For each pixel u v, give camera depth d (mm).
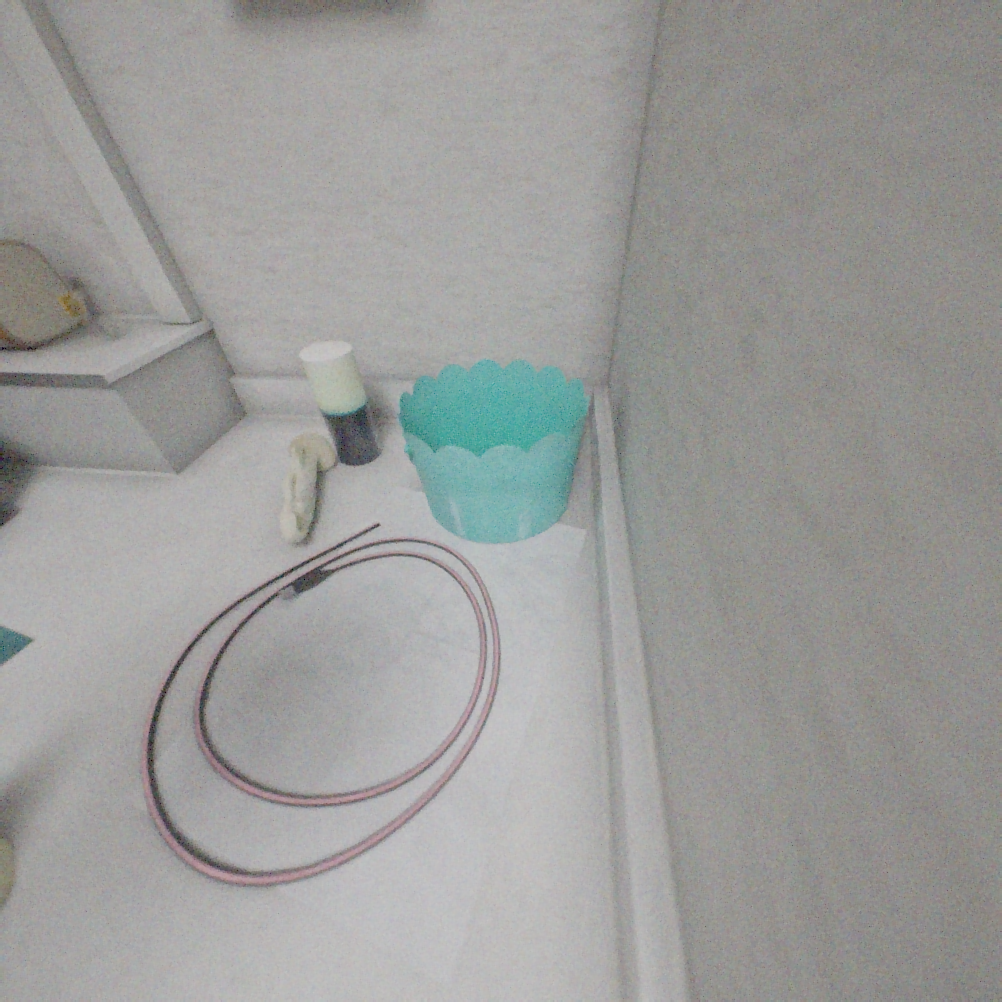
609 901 226
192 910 228
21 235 513
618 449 421
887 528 79
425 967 210
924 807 68
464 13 350
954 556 66
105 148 430
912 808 70
